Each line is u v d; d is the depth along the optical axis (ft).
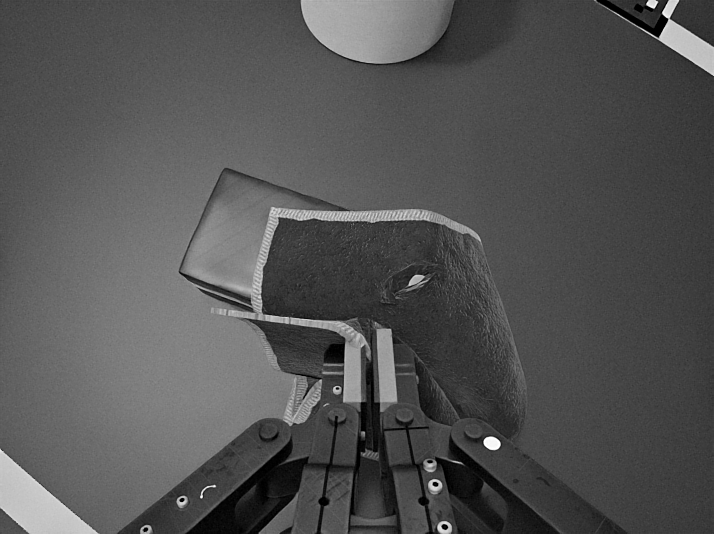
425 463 0.414
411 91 0.977
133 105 0.949
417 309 0.662
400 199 0.923
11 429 0.801
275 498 0.480
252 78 0.971
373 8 0.846
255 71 0.975
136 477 0.793
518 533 0.425
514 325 0.876
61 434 0.803
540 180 0.943
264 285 0.723
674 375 0.866
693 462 0.831
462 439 0.461
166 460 0.802
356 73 0.982
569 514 0.396
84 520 0.773
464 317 0.680
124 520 0.777
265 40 0.993
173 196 0.908
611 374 0.862
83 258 0.875
